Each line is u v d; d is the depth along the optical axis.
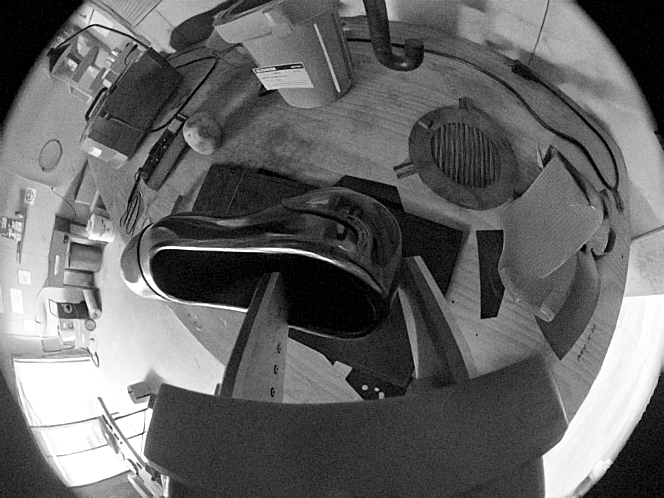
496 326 0.200
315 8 0.125
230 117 0.345
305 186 0.278
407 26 0.286
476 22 0.193
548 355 0.170
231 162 0.323
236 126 0.335
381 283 0.065
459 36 0.254
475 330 0.207
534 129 0.206
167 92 0.424
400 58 0.198
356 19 0.321
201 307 0.300
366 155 0.266
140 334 1.571
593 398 0.495
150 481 0.527
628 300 0.501
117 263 1.833
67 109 0.787
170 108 0.436
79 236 1.507
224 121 0.348
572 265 0.144
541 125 0.202
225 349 0.281
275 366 0.074
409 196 0.247
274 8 0.105
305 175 0.284
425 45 0.269
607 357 0.530
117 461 1.442
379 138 0.265
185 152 0.366
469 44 0.247
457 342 0.052
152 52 0.288
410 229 0.239
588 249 0.136
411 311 0.079
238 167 0.316
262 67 0.209
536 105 0.205
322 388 0.241
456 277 0.222
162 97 0.419
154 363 1.480
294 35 0.161
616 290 0.130
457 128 0.237
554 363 0.163
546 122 0.199
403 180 0.251
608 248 0.123
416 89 0.262
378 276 0.066
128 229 0.397
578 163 0.177
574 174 0.130
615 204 0.140
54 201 1.178
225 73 0.389
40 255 1.087
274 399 0.066
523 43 0.162
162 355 1.454
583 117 0.160
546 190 0.161
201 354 1.337
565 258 0.151
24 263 0.761
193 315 0.303
